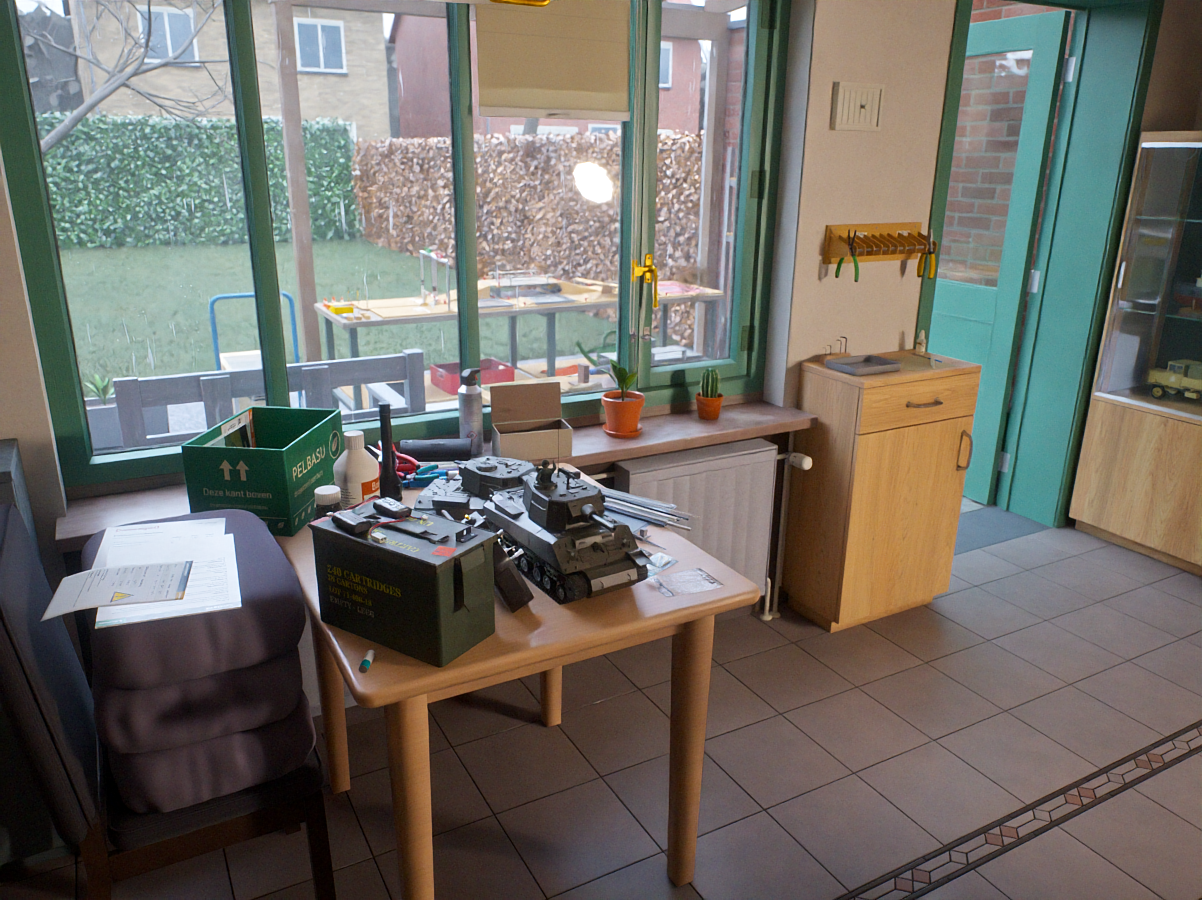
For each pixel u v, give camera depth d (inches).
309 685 93.05
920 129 117.07
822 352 119.81
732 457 112.22
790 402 119.56
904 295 124.18
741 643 118.95
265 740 62.22
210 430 80.05
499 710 103.97
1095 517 151.70
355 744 97.68
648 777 93.14
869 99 110.70
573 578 64.41
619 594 68.12
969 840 85.24
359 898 77.59
